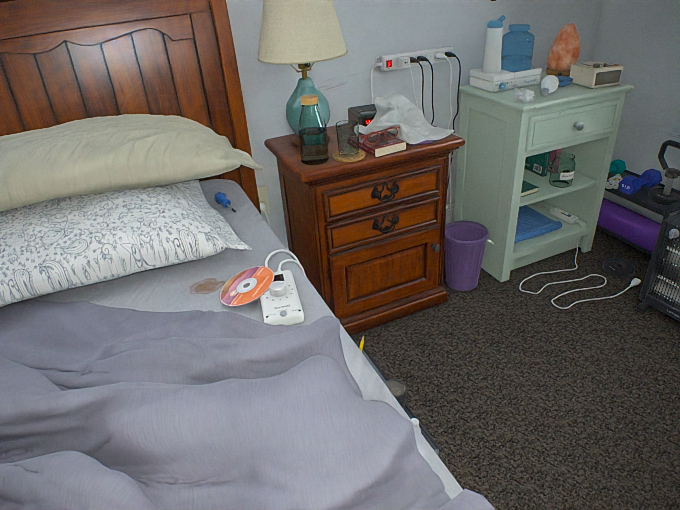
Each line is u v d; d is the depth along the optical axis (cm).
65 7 126.1
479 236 198.5
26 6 122.7
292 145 163.0
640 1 196.6
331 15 140.0
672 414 141.7
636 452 132.3
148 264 103.4
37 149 102.9
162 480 60.7
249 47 162.6
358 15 172.3
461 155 204.7
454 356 168.9
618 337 170.9
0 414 63.3
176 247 103.6
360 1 170.3
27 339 89.5
